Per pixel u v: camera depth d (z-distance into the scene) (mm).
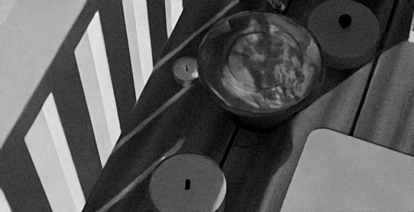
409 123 1080
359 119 1084
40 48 885
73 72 1018
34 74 868
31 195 1013
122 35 1154
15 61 877
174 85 1111
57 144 1092
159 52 1363
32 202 1024
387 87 1109
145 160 1053
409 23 1163
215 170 1000
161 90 1107
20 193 977
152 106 1094
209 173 998
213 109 1092
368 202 1021
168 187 989
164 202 979
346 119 1083
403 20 1166
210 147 1062
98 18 1049
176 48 1143
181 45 1145
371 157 1053
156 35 1315
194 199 981
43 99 886
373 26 1124
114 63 1159
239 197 1026
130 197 1027
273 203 1022
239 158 1054
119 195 1028
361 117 1085
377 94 1103
